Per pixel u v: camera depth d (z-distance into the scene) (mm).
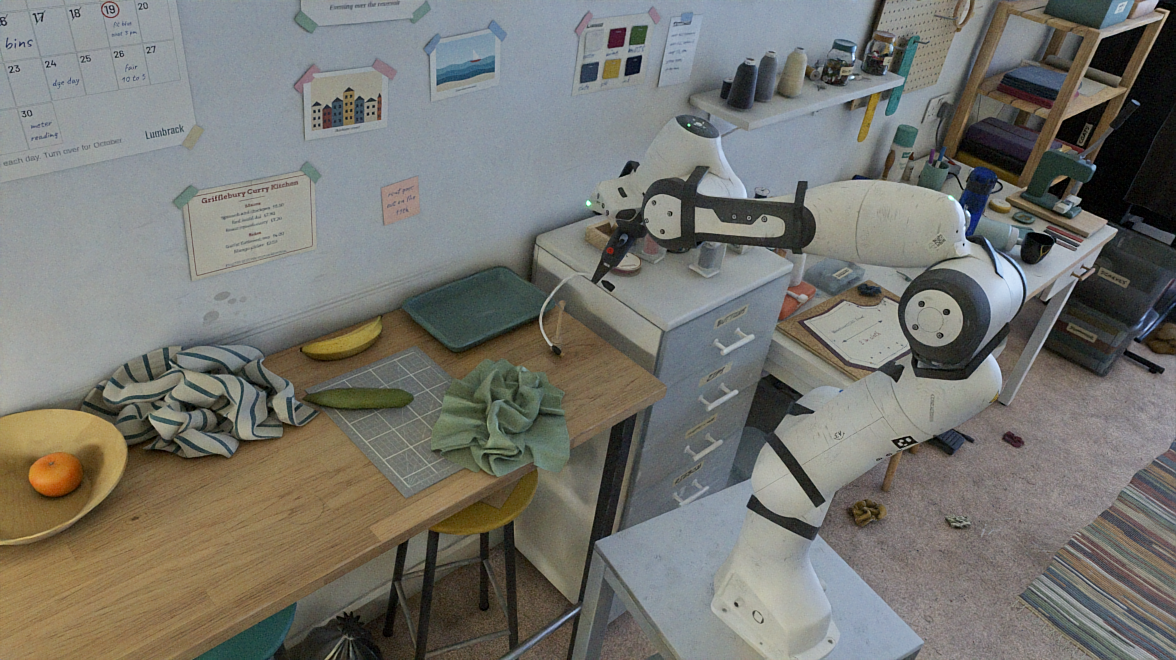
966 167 3042
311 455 1324
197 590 1109
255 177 1317
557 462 1405
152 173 1204
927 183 2781
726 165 1273
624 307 1681
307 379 1465
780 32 2093
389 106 1420
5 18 994
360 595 2065
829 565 1538
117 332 1289
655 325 1636
